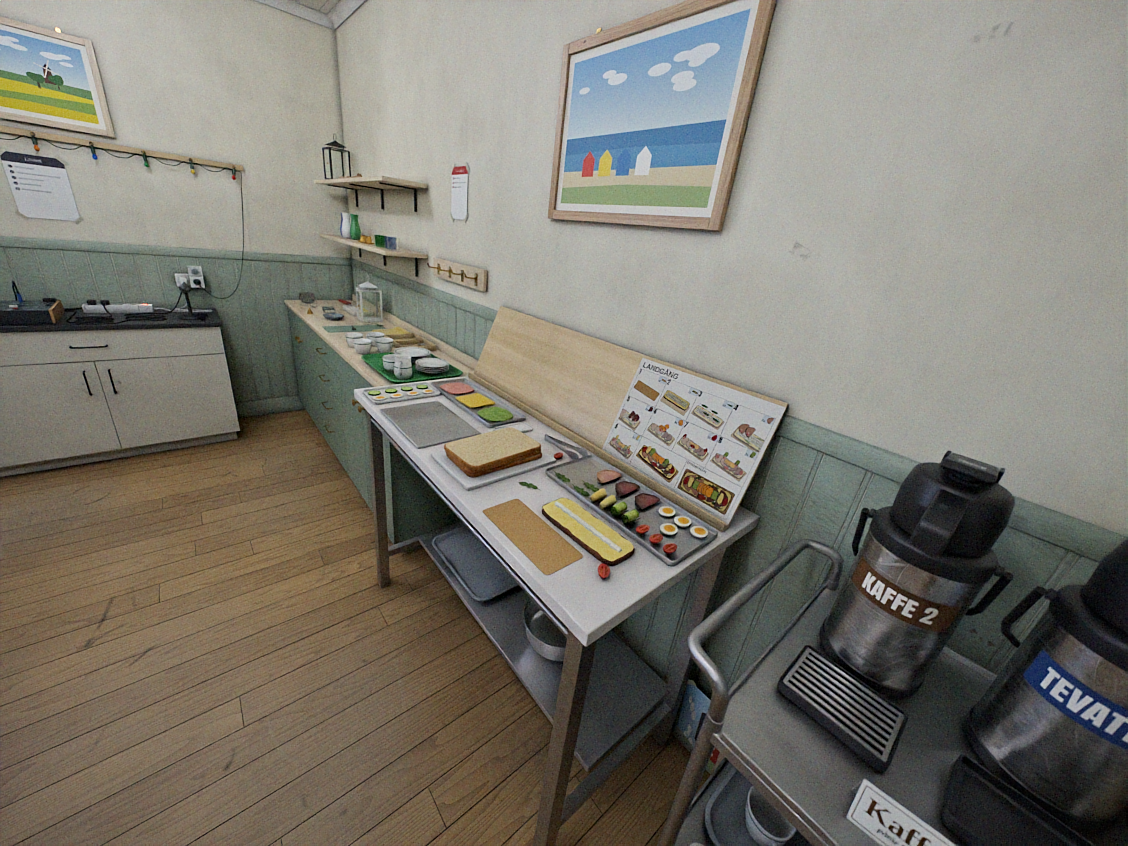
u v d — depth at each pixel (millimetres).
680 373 1143
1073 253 623
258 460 2634
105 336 2226
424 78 1957
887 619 650
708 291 1067
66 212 2272
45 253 2277
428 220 2161
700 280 1079
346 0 2395
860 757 592
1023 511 700
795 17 834
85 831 1044
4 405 2089
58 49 2070
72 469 2341
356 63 2532
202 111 2459
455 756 1283
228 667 1449
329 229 3065
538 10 1348
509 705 1440
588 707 1266
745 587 752
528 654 1404
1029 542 705
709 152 995
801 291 906
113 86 2224
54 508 2049
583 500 1020
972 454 743
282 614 1661
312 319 2581
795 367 941
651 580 808
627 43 1112
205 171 2555
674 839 706
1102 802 519
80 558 1796
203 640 1527
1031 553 706
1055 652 536
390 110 2286
